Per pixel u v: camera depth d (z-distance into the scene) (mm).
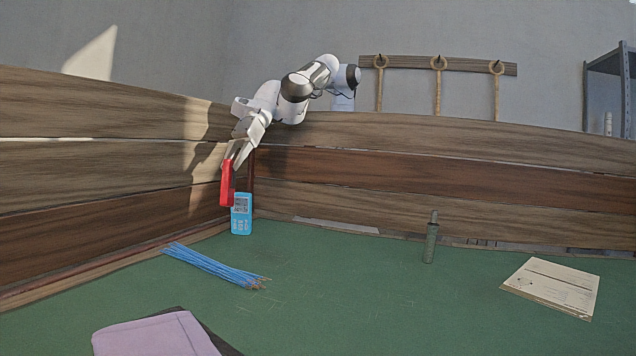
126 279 438
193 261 562
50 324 259
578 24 1300
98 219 469
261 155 1018
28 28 817
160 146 622
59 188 384
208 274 520
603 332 278
